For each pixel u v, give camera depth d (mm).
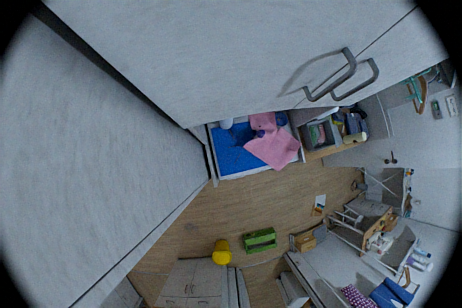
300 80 147
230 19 55
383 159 611
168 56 76
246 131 683
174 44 67
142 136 134
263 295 1409
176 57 80
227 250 1201
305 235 1377
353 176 1551
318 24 52
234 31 66
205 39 69
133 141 115
